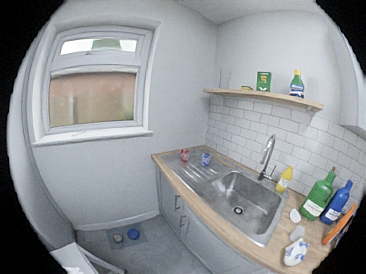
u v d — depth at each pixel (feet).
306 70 1.244
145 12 1.529
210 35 2.877
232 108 3.066
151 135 2.858
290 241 0.614
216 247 1.320
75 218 1.649
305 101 1.128
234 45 2.598
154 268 1.587
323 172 1.105
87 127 2.163
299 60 1.301
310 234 0.494
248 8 1.515
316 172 1.265
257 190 2.087
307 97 1.402
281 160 2.032
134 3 1.204
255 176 2.357
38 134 0.906
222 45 2.939
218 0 1.521
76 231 1.524
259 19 1.625
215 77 3.431
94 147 2.000
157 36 2.046
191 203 1.576
